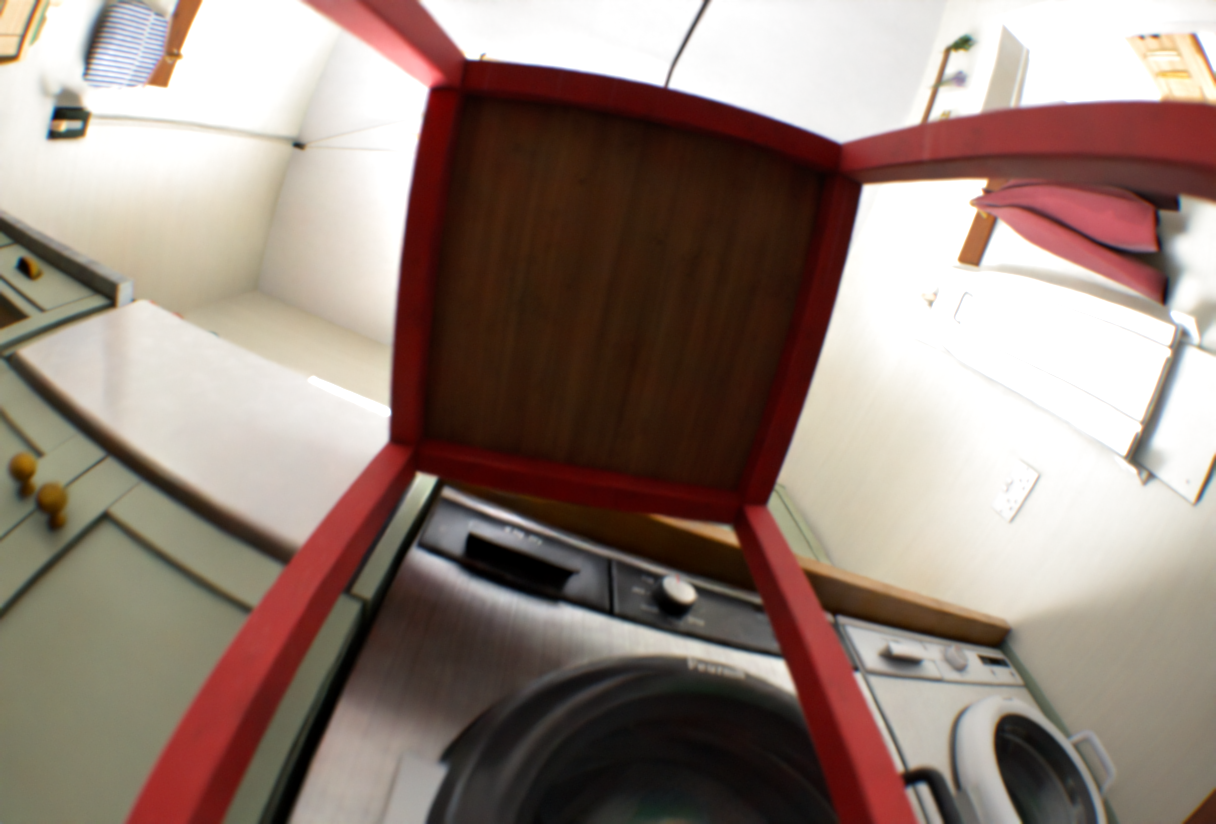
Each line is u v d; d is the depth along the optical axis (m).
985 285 1.124
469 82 0.319
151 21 0.648
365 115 1.859
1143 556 0.471
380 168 1.965
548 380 0.445
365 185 1.993
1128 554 0.513
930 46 1.622
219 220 1.614
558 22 1.713
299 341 1.908
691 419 0.458
